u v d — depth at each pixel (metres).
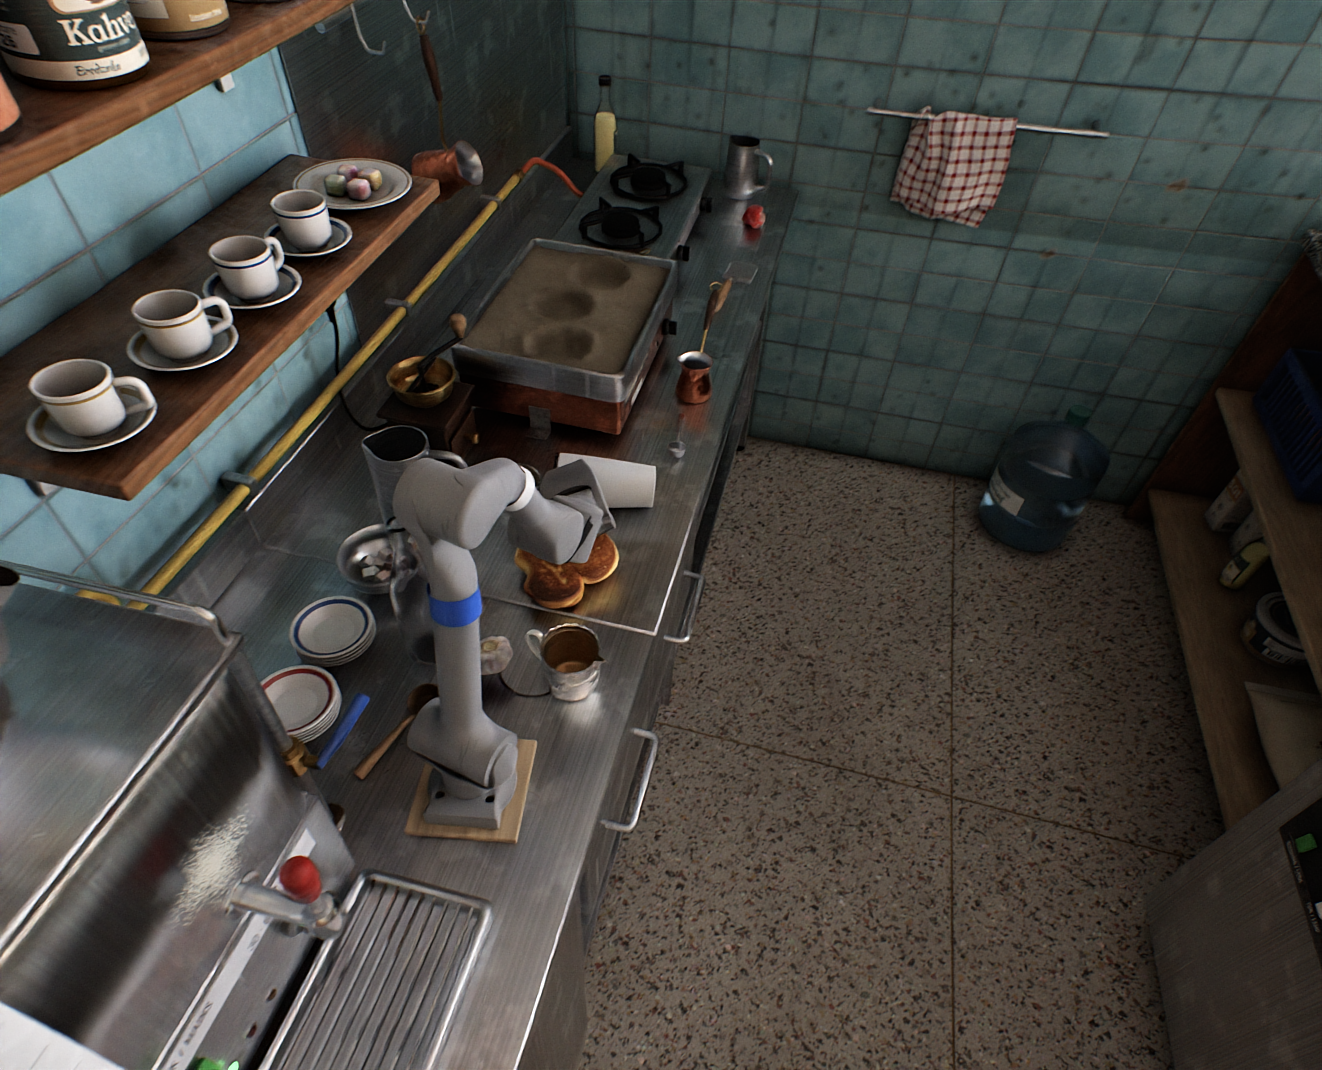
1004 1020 1.712
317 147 1.279
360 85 1.355
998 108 2.055
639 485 1.351
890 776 2.061
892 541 2.614
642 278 1.657
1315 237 2.021
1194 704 2.243
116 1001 0.611
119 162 0.961
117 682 0.610
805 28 2.036
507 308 1.554
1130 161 2.069
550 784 1.057
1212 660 2.171
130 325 0.917
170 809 0.617
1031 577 2.530
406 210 1.128
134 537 1.089
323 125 1.284
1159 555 2.612
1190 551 2.434
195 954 0.690
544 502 0.896
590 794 1.049
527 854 0.995
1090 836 1.981
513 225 2.031
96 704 0.598
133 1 0.742
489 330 1.511
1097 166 2.092
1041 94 2.015
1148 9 1.867
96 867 0.559
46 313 0.910
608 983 1.724
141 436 0.796
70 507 0.987
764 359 2.703
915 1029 1.692
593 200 2.007
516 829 1.006
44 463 0.766
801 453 2.890
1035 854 1.945
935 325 2.478
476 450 1.491
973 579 2.516
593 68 2.217
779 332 2.621
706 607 2.405
